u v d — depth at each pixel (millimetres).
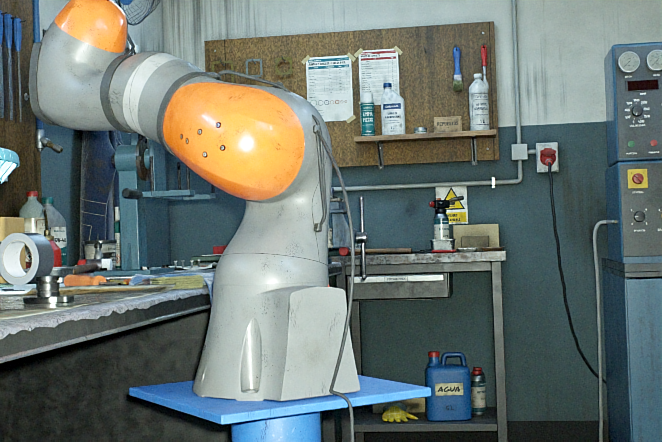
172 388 1551
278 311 1410
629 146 3796
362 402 1406
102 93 1613
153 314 1487
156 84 1558
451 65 4620
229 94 1448
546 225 4583
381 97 4586
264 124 1412
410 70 4649
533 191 4594
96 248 3095
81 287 1684
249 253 1462
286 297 1393
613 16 4546
